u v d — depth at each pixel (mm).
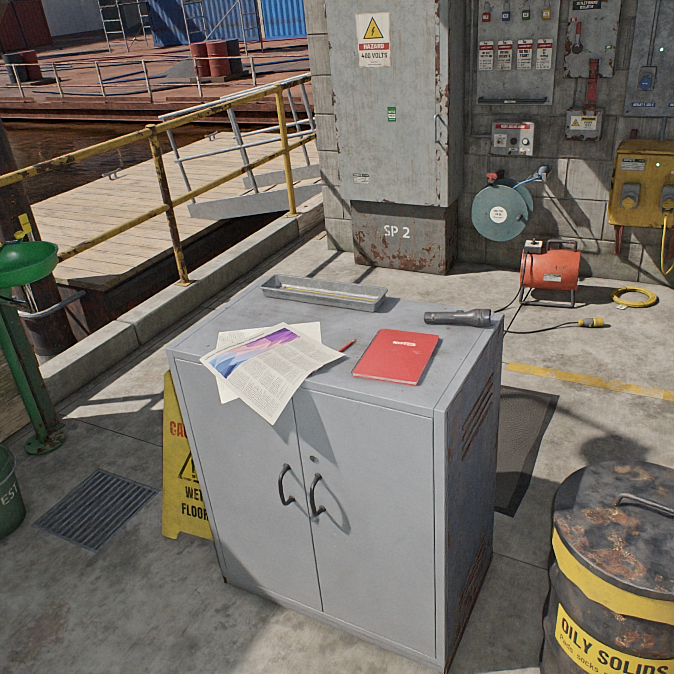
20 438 2876
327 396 1436
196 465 1820
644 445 2485
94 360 3240
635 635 1356
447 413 1316
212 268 4020
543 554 2075
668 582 1269
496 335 1586
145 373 3273
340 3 3432
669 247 3410
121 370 3319
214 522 1923
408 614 1686
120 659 1875
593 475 1544
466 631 1859
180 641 1910
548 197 3699
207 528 2187
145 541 2270
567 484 1527
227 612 1984
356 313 1704
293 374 1464
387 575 1648
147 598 2056
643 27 3079
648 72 3116
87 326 5659
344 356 1518
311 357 1523
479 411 1544
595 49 3126
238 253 4206
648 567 1302
